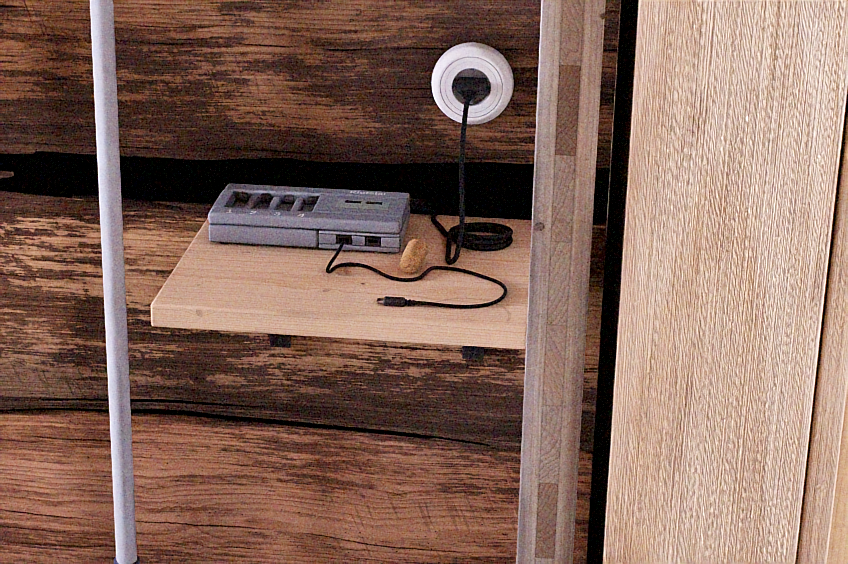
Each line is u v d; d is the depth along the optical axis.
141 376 2.077
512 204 1.952
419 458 2.086
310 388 2.061
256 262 1.813
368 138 1.942
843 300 0.875
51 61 1.949
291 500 2.122
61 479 2.142
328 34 1.904
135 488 2.132
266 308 1.702
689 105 0.841
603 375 1.429
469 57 1.873
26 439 2.131
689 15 0.826
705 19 0.826
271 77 1.929
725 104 0.839
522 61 1.892
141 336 2.057
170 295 1.727
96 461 2.131
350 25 1.898
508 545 2.113
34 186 2.005
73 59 1.946
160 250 2.017
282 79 1.928
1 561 2.194
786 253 0.863
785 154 0.845
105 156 1.889
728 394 0.894
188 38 1.923
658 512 0.922
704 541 0.925
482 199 1.954
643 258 0.872
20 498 2.159
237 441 2.104
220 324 1.706
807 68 0.829
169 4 1.911
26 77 1.959
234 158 1.967
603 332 1.597
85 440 2.124
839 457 0.964
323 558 2.146
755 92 0.836
